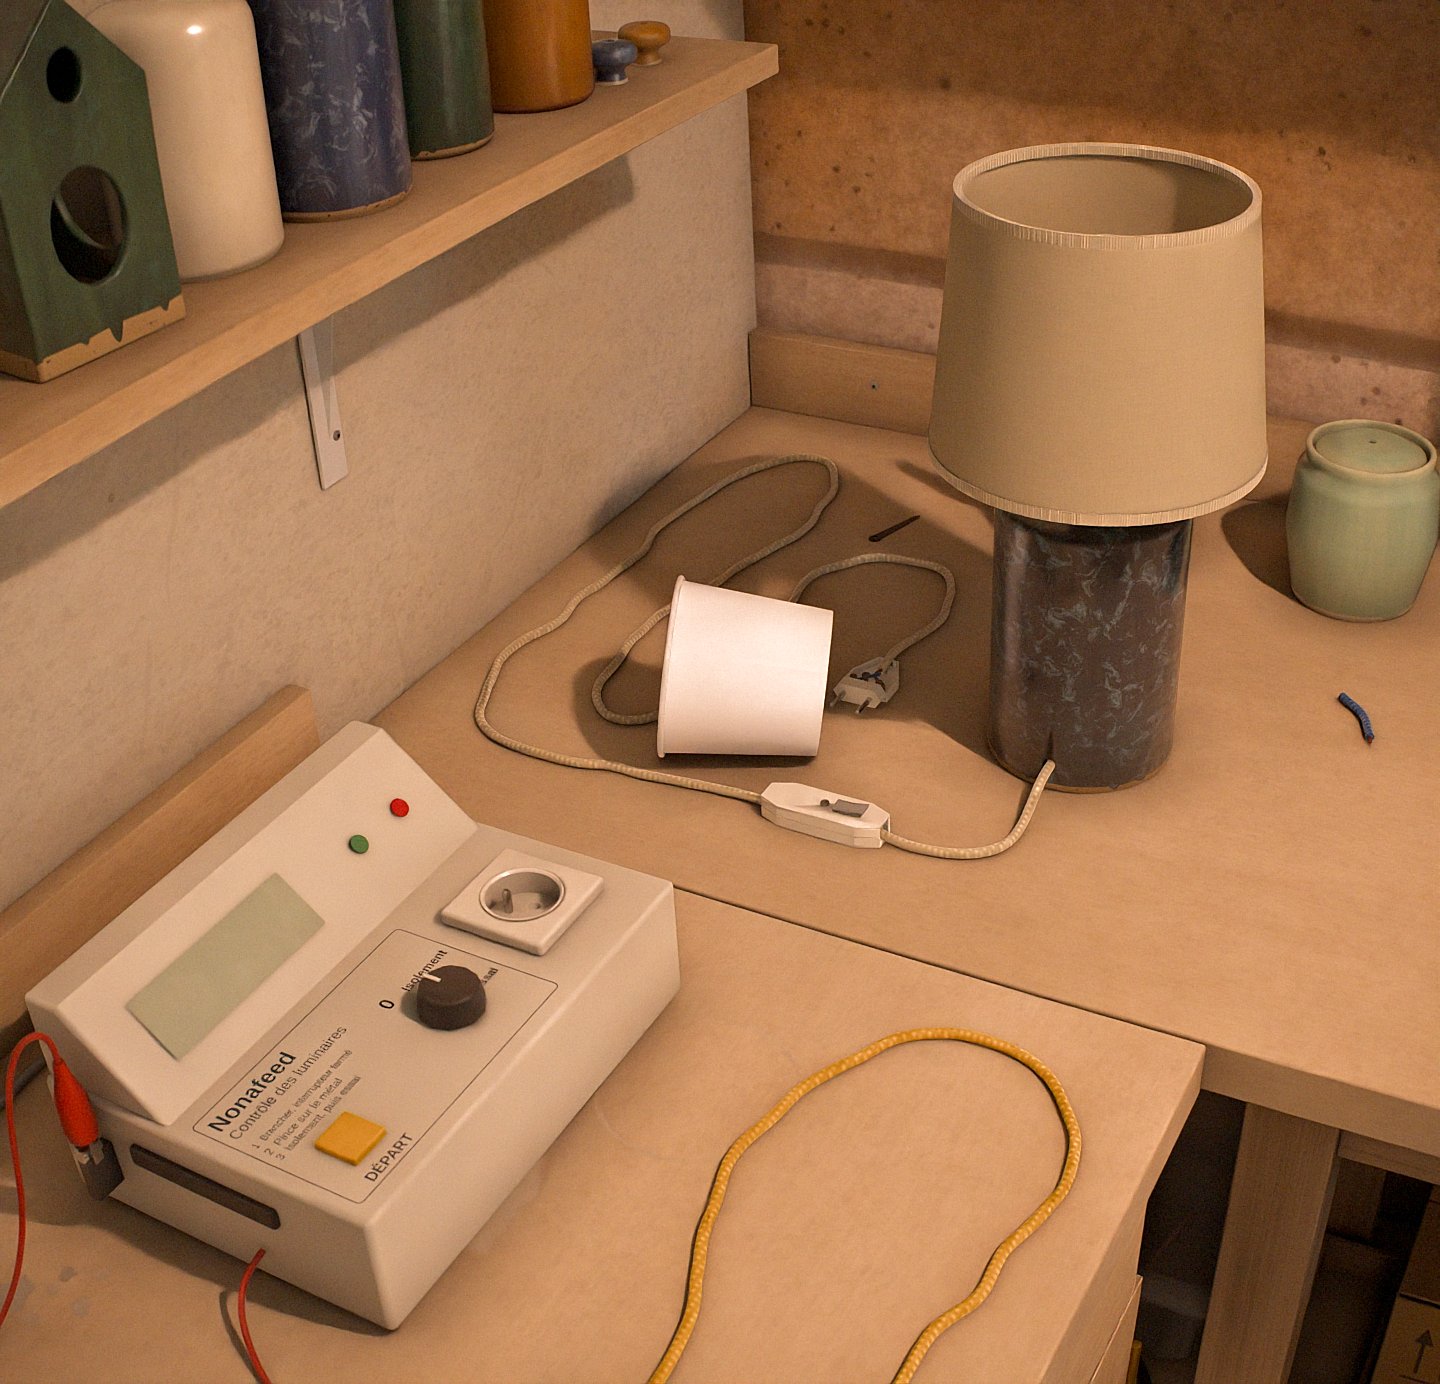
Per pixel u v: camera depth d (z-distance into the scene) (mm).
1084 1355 971
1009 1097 974
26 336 795
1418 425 1435
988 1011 1030
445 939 976
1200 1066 996
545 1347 852
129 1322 869
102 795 1086
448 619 1365
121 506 1048
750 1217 915
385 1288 838
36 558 999
